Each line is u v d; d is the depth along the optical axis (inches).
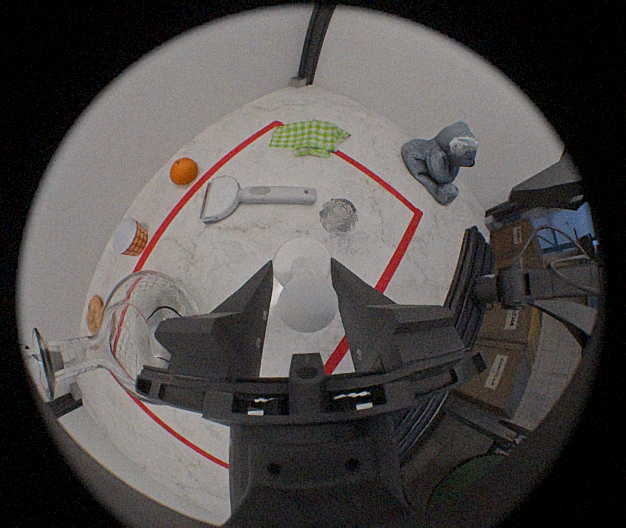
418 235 12.53
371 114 13.04
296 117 11.51
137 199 9.00
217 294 10.08
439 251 12.86
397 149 13.02
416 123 11.86
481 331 41.84
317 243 4.59
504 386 24.38
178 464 8.40
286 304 2.12
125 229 7.98
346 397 2.12
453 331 2.16
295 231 10.99
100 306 7.60
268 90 10.68
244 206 10.54
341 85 11.22
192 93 5.29
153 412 8.61
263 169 10.83
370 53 4.91
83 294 7.11
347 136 12.00
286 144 11.14
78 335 6.99
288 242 4.52
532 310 24.24
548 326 24.35
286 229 10.90
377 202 12.07
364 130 12.56
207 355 2.32
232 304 3.10
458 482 14.41
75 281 5.72
